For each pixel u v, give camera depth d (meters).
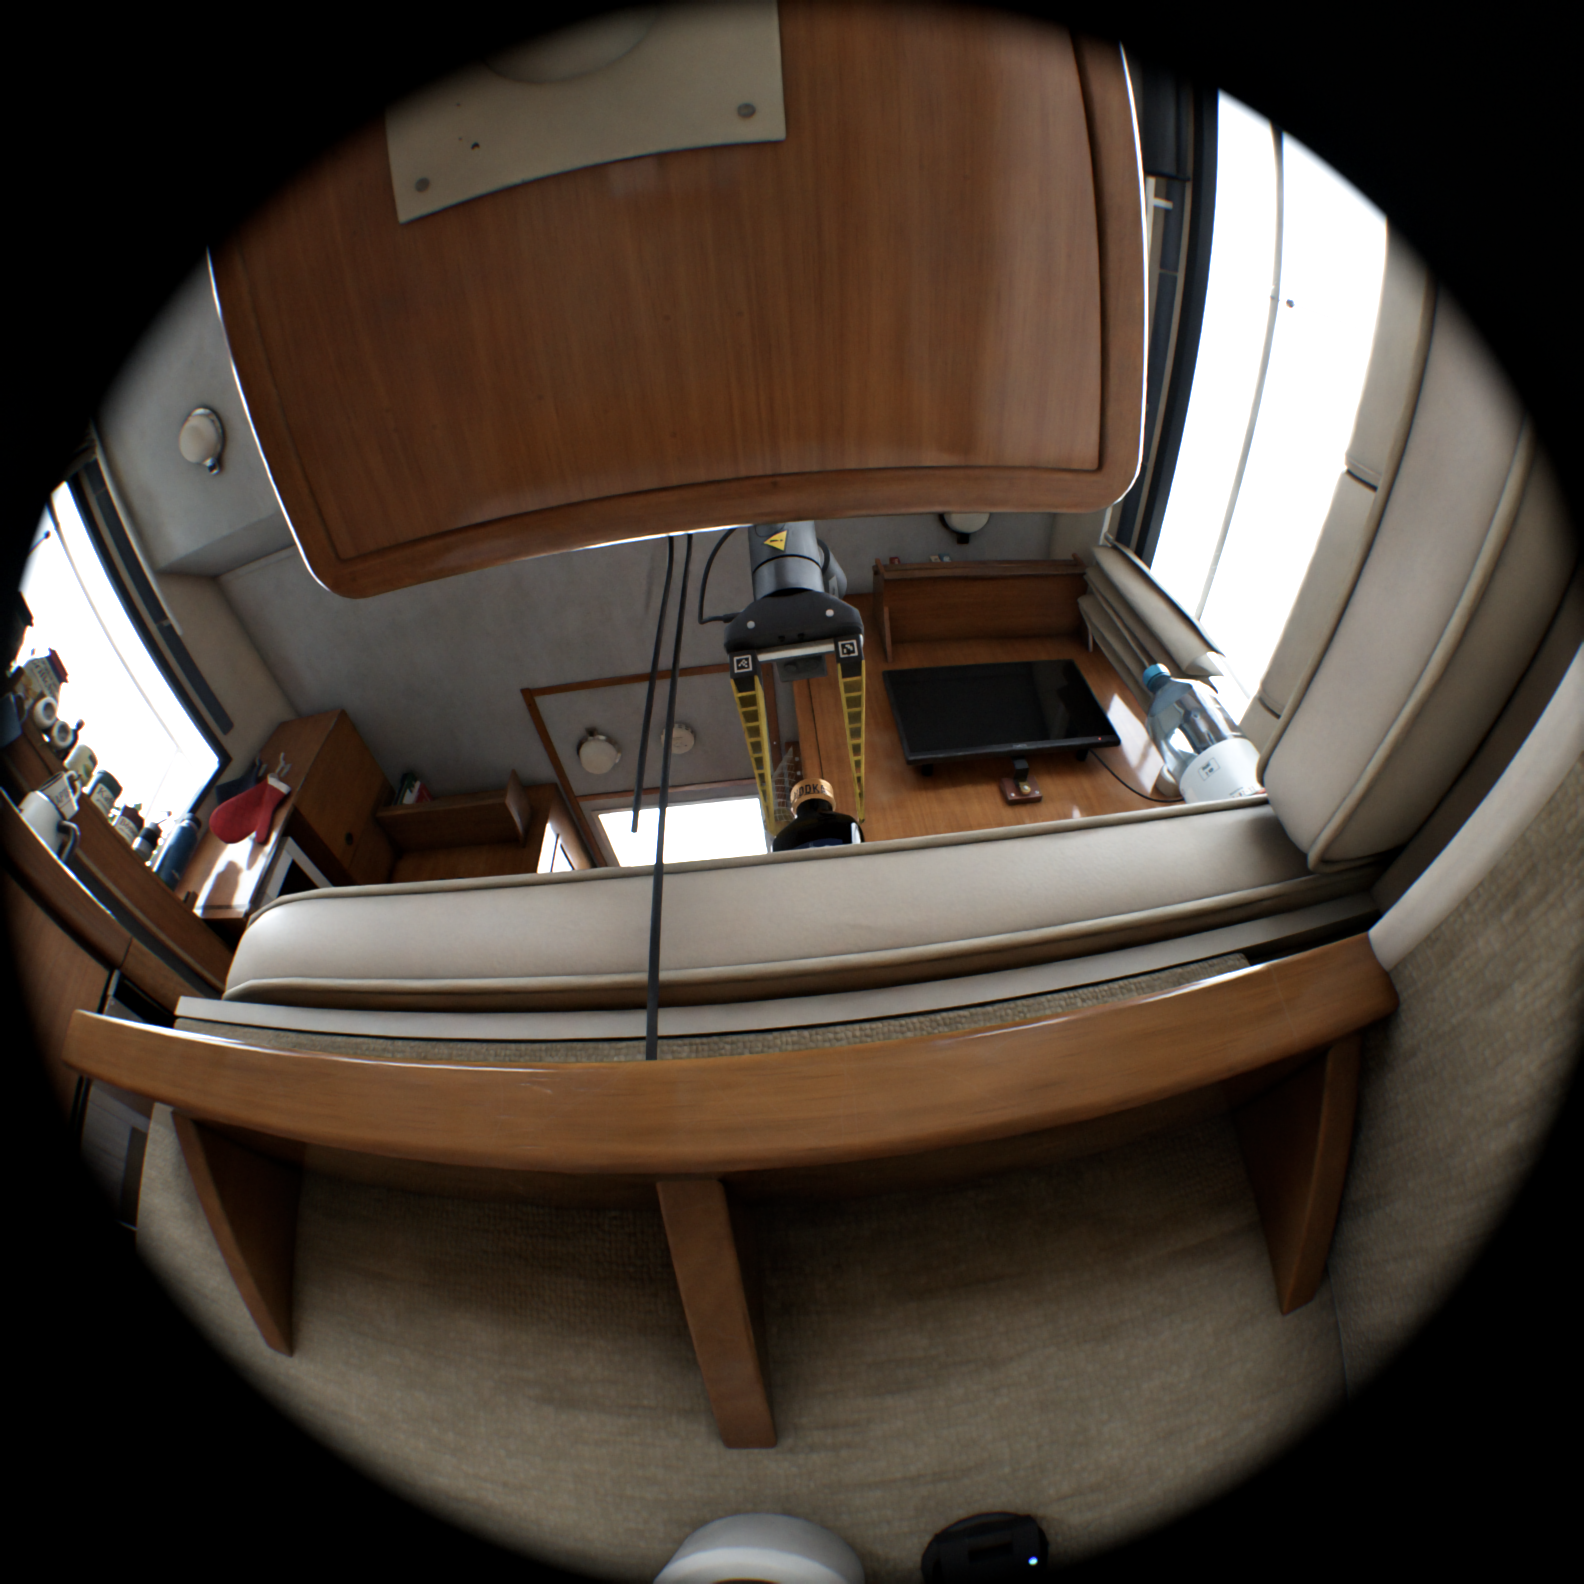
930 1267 0.178
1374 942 0.151
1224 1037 0.143
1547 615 0.125
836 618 0.465
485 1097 0.143
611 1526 0.109
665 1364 0.157
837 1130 0.138
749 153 0.228
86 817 0.797
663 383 0.329
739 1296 0.141
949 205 0.256
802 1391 0.150
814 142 0.225
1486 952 0.105
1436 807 0.208
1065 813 1.176
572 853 2.224
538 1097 0.144
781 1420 0.143
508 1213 0.191
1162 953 0.251
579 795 2.190
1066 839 0.282
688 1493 0.122
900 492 0.393
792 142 0.224
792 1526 0.109
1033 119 0.208
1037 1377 0.146
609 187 0.233
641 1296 0.173
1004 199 0.251
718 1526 0.109
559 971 0.251
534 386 0.316
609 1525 0.110
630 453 0.360
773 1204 0.190
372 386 0.290
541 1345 0.158
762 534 0.490
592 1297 0.172
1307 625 0.792
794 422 0.356
